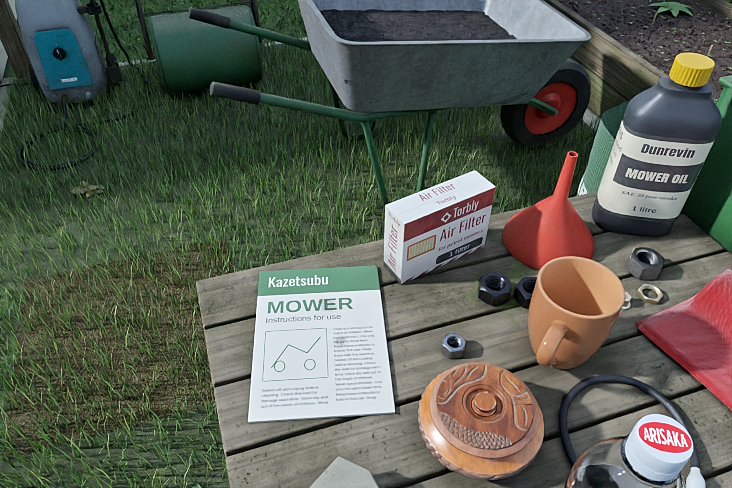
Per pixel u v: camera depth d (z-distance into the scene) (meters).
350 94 1.639
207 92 2.603
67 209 2.017
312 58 2.800
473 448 0.522
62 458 1.354
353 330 0.677
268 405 0.606
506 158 2.244
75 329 1.630
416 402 0.613
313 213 1.972
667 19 2.575
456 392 0.559
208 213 1.923
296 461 0.566
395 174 2.111
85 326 1.640
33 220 1.975
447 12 2.085
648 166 0.727
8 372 1.498
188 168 2.191
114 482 1.318
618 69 2.294
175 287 1.744
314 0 1.945
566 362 0.620
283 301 0.708
